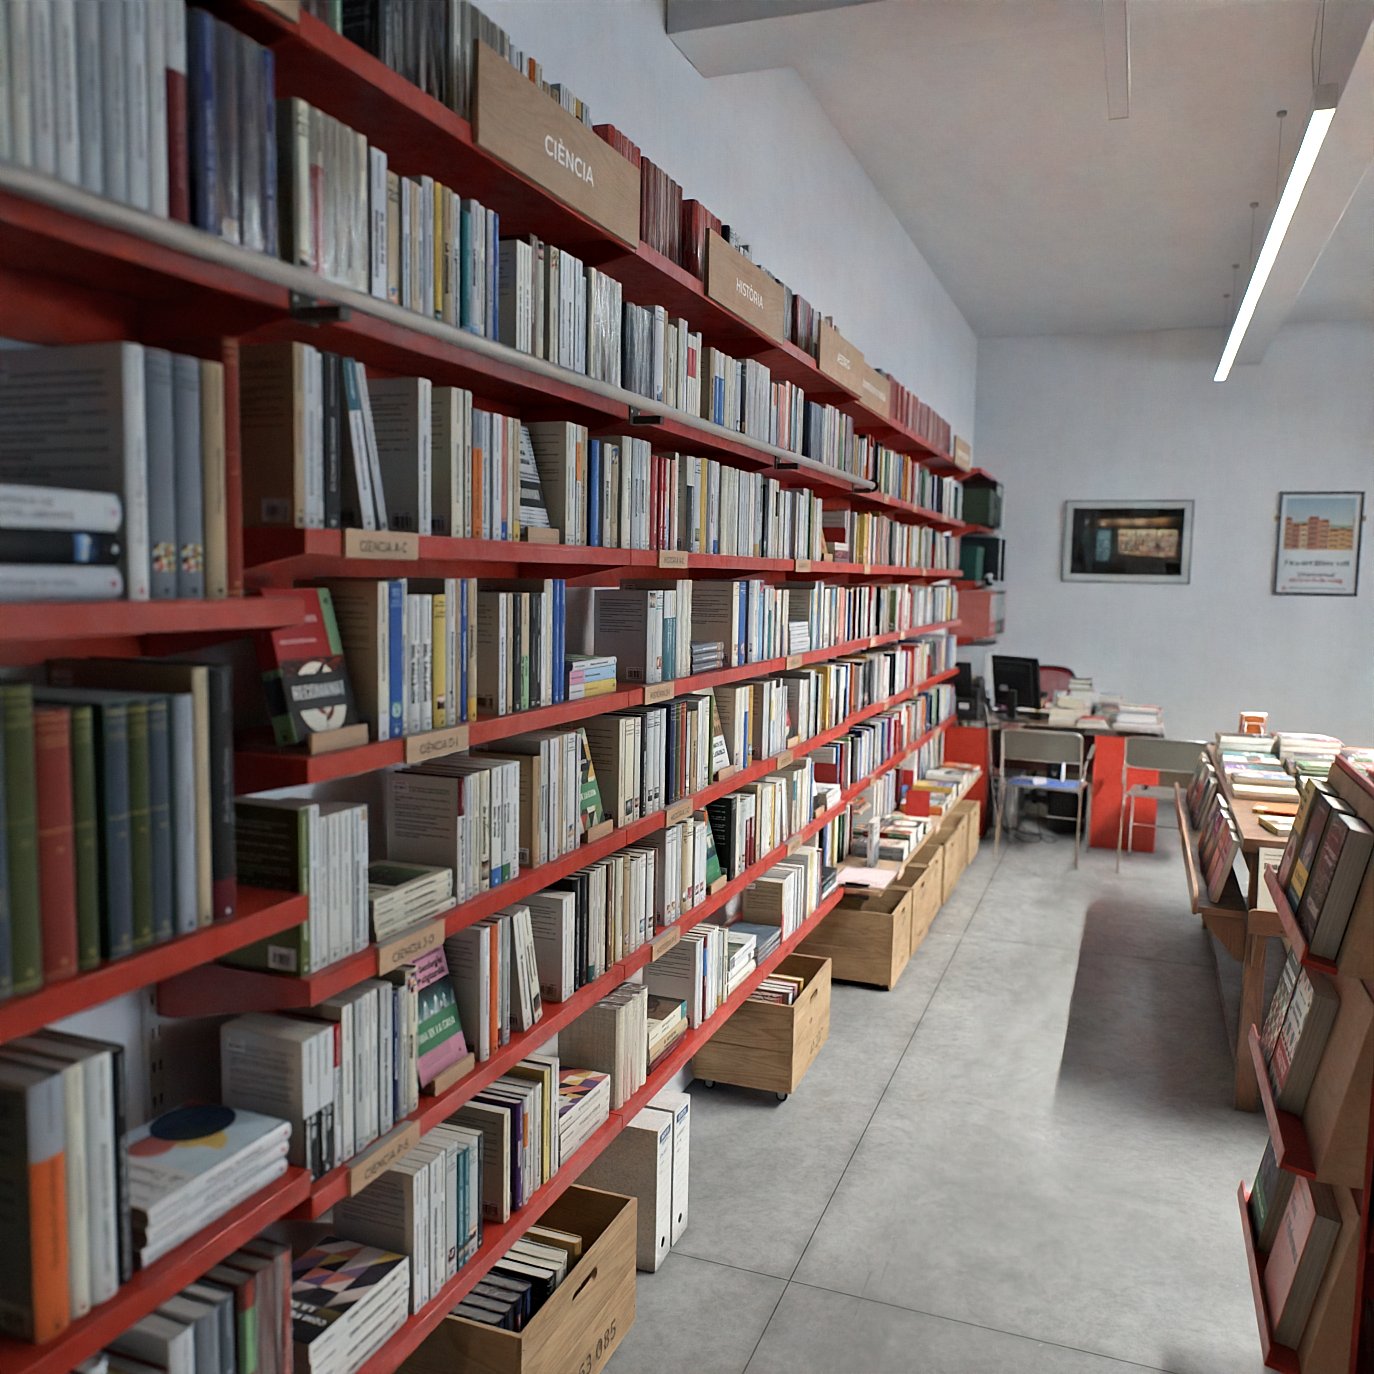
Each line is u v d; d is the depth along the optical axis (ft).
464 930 6.655
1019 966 16.557
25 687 3.805
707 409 9.615
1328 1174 6.505
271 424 4.990
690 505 9.292
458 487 6.160
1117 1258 9.463
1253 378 27.708
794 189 14.353
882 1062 13.188
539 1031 7.197
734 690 10.697
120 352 4.130
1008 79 14.325
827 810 14.040
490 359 6.242
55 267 4.572
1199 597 28.524
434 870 6.252
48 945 3.947
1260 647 28.140
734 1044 12.125
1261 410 27.705
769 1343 8.328
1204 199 18.651
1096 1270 9.292
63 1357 4.009
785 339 11.210
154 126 4.172
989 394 29.866
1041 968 16.491
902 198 18.910
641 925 8.837
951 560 22.818
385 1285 5.916
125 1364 4.609
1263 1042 8.208
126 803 4.210
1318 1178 6.525
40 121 3.742
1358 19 11.529
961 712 24.764
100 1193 4.210
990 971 16.321
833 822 15.708
